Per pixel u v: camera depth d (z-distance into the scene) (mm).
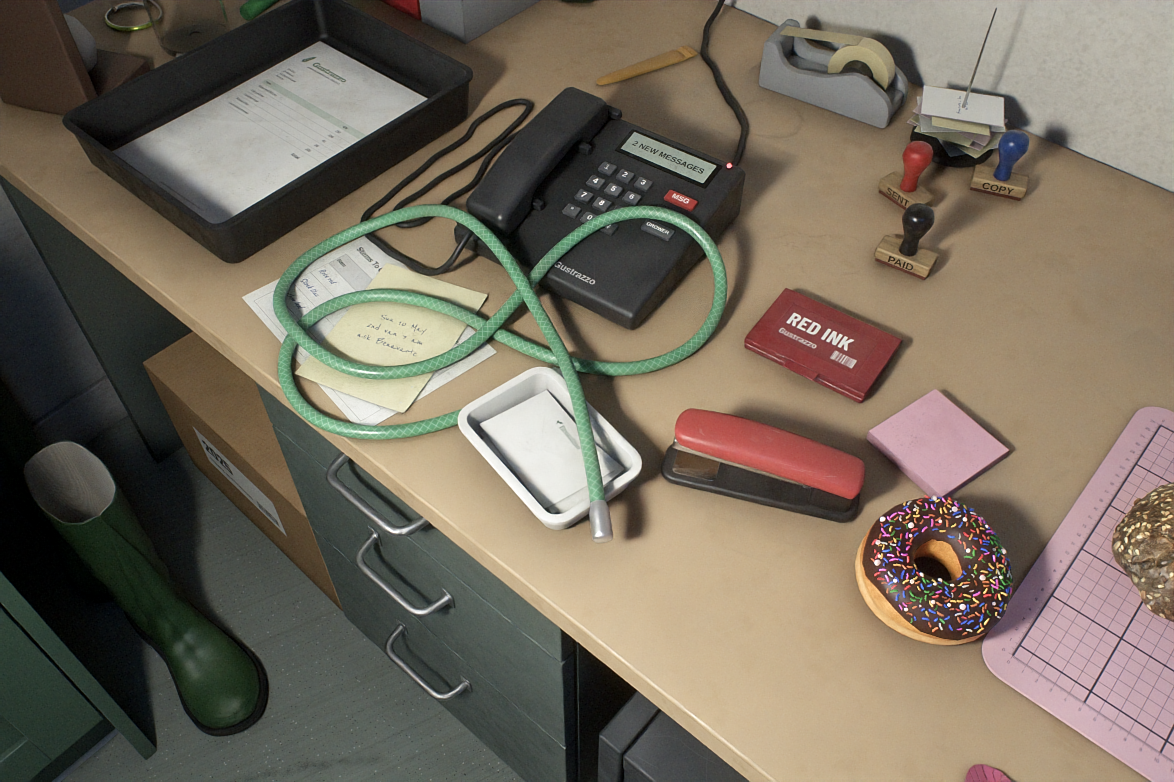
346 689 1447
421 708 1429
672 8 1220
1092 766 639
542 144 916
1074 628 696
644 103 1095
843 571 729
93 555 1263
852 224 969
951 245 950
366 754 1387
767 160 1032
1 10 991
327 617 1519
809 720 659
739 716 661
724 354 863
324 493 1100
